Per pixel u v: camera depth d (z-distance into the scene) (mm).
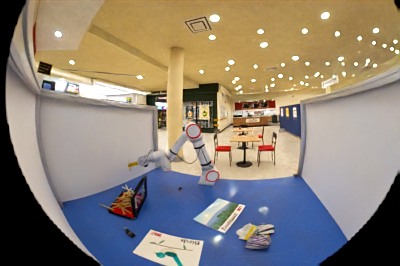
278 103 12453
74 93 4563
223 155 3695
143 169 1071
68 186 256
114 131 841
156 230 346
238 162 2988
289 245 159
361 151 217
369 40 1527
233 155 3637
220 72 6267
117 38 2718
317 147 666
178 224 436
